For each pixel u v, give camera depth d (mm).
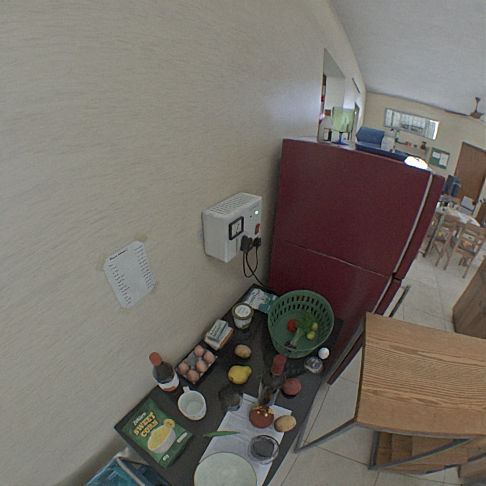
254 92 670
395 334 752
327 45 1139
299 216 964
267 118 802
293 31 725
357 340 1088
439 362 601
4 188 207
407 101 3938
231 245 684
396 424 450
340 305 1050
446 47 987
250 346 878
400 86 2935
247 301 1072
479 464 440
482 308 1253
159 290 598
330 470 890
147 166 442
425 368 596
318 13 866
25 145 216
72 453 377
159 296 605
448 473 600
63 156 279
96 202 365
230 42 482
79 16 179
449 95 2266
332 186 819
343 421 1178
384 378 598
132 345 553
